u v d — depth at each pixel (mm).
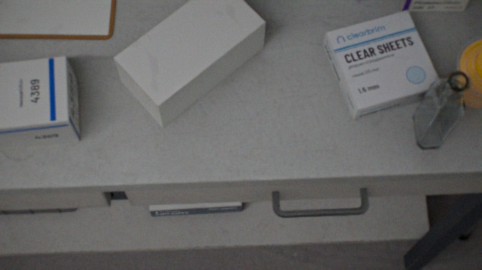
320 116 1078
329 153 1057
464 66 1018
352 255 1909
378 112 1073
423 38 1127
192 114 1080
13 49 1121
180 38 1037
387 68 1063
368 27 1088
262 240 1751
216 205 1727
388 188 1160
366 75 1058
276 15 1143
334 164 1050
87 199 1154
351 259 1905
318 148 1060
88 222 1769
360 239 1752
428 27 1134
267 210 1779
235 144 1062
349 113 1080
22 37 1126
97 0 1150
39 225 1766
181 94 1024
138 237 1755
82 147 1061
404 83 1053
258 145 1062
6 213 1759
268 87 1096
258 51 1114
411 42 1079
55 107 997
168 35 1039
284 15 1143
